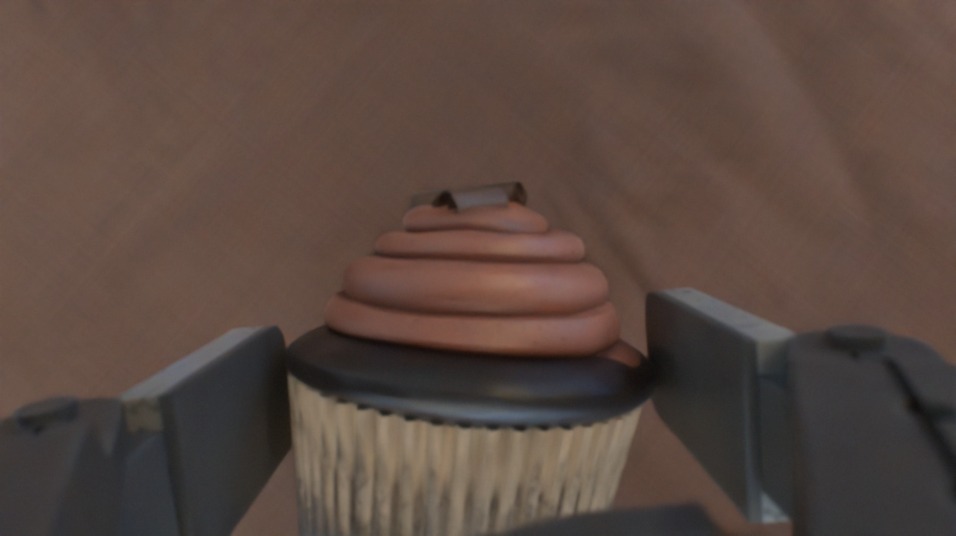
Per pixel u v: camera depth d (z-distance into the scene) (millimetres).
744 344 65
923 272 139
